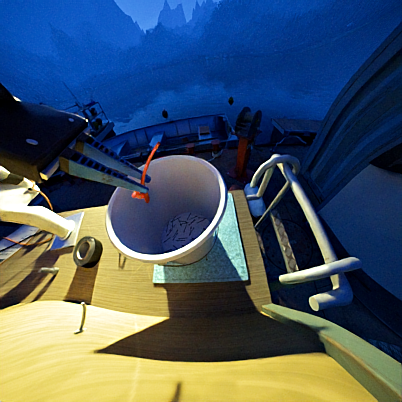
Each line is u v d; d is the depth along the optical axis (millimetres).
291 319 171
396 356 663
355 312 748
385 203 533
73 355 127
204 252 349
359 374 90
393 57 680
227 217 507
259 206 1239
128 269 436
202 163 309
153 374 97
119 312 340
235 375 92
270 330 179
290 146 2023
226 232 473
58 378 108
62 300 374
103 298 378
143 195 199
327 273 168
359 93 775
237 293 360
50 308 292
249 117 1101
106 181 152
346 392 85
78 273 434
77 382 100
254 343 145
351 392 86
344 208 750
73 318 225
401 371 88
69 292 390
